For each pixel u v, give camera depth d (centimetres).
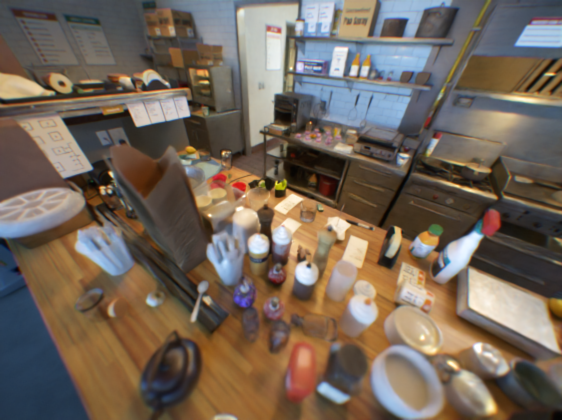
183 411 42.8
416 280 71.0
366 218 223.0
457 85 172.0
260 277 69.0
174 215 52.4
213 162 136.2
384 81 191.0
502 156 180.9
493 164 185.1
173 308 59.4
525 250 151.9
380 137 184.7
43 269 67.3
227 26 282.3
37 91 83.2
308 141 220.8
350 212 231.5
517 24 115.2
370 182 199.0
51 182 69.0
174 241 56.5
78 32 322.7
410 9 175.0
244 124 359.4
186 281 66.3
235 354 51.2
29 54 294.2
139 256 70.9
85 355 49.5
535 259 152.0
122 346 51.4
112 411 42.2
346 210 233.3
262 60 333.6
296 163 253.0
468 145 186.3
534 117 164.5
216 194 83.1
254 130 388.0
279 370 49.1
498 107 173.1
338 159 264.3
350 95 236.5
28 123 75.4
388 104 219.4
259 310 60.2
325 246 58.4
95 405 42.8
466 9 158.1
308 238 84.7
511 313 56.8
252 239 61.7
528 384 48.7
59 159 86.0
